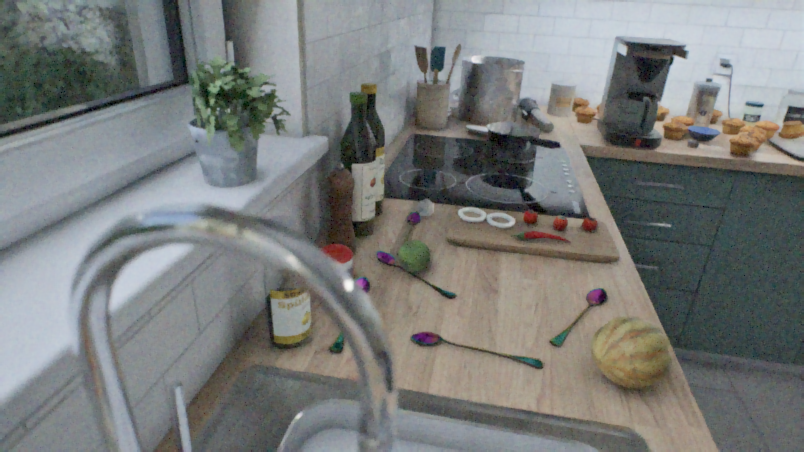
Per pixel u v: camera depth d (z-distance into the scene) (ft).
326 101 3.192
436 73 6.103
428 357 2.330
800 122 6.296
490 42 7.375
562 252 3.234
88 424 1.468
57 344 1.224
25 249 1.627
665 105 7.294
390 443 0.996
